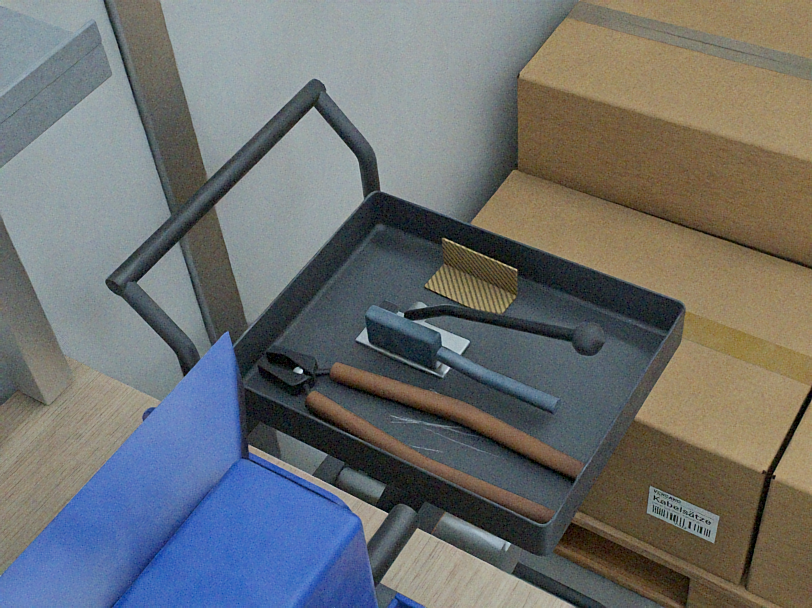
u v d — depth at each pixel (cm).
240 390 90.4
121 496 80.3
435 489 120.5
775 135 179.5
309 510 77.3
